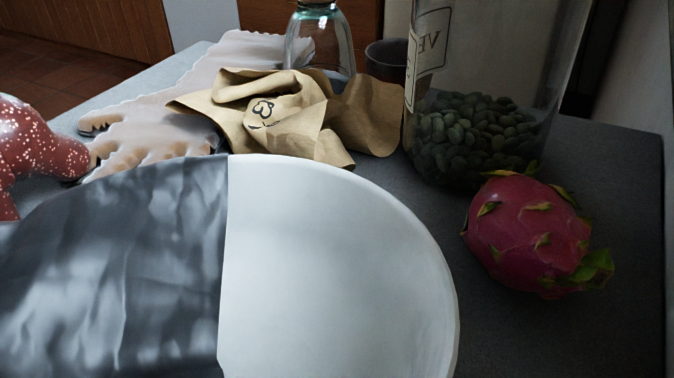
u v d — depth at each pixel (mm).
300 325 311
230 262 327
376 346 276
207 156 299
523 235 291
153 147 460
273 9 1948
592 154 471
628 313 325
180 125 489
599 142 488
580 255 276
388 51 541
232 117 457
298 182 306
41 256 230
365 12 1765
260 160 305
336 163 422
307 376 284
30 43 3046
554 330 316
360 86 523
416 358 238
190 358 241
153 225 264
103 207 259
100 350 224
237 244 328
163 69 650
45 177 397
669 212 394
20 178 372
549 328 317
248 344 302
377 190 276
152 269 250
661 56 663
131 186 276
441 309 218
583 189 429
